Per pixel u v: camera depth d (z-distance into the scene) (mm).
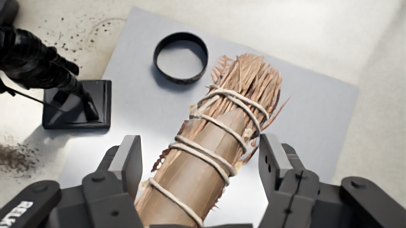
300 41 467
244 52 461
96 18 464
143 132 441
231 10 471
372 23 473
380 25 473
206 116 162
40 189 117
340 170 441
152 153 437
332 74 461
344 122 449
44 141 438
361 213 110
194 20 468
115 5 468
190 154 156
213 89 175
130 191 143
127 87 449
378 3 478
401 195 438
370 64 464
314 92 454
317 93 454
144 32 462
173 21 465
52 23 462
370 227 106
